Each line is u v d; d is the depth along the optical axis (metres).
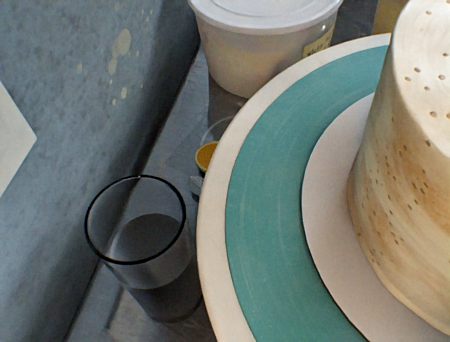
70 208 0.398
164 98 0.569
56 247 0.387
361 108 0.285
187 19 0.596
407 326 0.206
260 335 0.213
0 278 0.320
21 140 0.308
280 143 0.278
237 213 0.252
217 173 0.270
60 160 0.369
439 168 0.144
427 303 0.197
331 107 0.292
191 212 0.440
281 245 0.239
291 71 0.315
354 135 0.273
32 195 0.341
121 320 0.384
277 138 0.280
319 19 0.429
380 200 0.192
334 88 0.301
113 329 0.379
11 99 0.291
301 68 0.316
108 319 0.385
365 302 0.214
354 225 0.236
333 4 0.433
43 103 0.333
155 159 0.481
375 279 0.221
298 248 0.237
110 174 0.462
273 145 0.277
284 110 0.293
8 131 0.291
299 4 0.440
